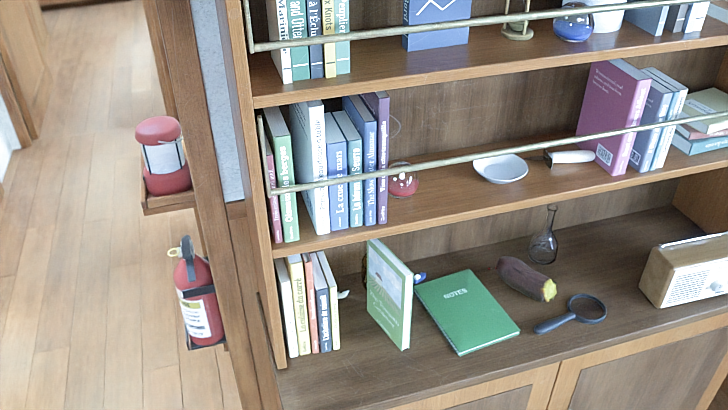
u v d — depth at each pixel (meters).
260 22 1.012
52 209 2.967
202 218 1.201
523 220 1.488
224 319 1.378
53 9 5.461
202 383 2.125
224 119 1.106
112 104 3.886
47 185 3.138
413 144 1.254
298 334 1.186
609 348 1.285
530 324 1.285
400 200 1.143
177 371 2.168
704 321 1.348
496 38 1.031
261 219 0.968
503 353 1.222
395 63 0.946
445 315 1.292
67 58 4.524
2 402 2.053
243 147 0.921
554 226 1.537
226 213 1.215
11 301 2.451
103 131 3.599
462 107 1.237
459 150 1.288
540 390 1.299
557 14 0.907
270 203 0.994
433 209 1.119
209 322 1.690
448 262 1.447
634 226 1.552
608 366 1.324
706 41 1.045
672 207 1.617
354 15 1.054
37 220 2.895
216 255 1.265
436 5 0.953
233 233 1.262
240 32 0.783
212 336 1.726
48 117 3.754
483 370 1.188
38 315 2.388
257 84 0.888
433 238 1.431
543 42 1.017
